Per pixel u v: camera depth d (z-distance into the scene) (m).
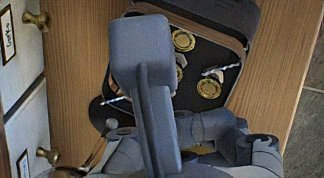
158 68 0.148
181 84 0.507
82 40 0.585
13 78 0.550
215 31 0.442
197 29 0.437
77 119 0.658
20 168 0.615
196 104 0.516
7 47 0.519
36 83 0.619
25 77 0.576
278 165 0.228
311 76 1.556
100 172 0.208
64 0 0.561
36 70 0.599
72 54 0.600
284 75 0.531
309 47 0.506
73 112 0.653
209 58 0.481
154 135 0.144
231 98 0.568
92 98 0.630
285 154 1.752
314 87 1.574
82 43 0.587
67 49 0.598
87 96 0.630
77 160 0.702
